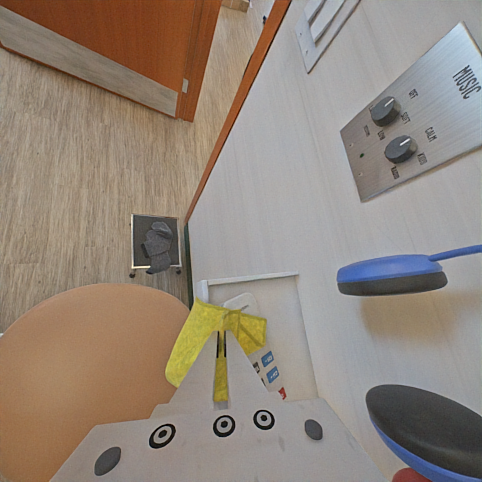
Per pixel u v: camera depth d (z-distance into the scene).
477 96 0.138
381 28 0.198
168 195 1.268
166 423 0.059
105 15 0.897
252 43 2.494
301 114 0.302
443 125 0.154
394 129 0.185
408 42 0.178
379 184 0.198
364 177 0.211
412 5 0.175
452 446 0.108
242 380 0.098
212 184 0.725
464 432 0.114
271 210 0.381
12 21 0.882
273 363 0.230
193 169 1.437
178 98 1.306
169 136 1.397
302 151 0.302
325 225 0.265
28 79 1.004
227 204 0.592
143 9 0.891
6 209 0.830
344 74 0.236
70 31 0.935
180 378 0.175
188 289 1.171
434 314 0.165
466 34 0.142
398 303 0.189
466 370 0.149
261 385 0.094
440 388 0.163
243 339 0.203
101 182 1.066
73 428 0.436
